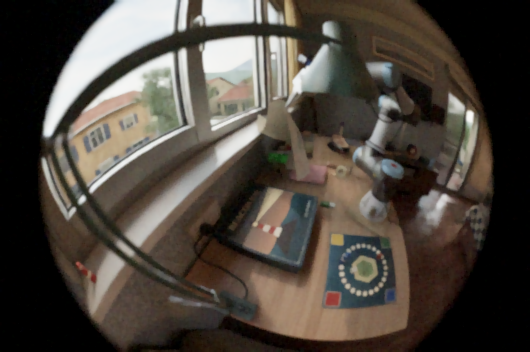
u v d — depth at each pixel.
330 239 0.401
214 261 0.361
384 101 0.351
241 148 0.454
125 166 0.201
